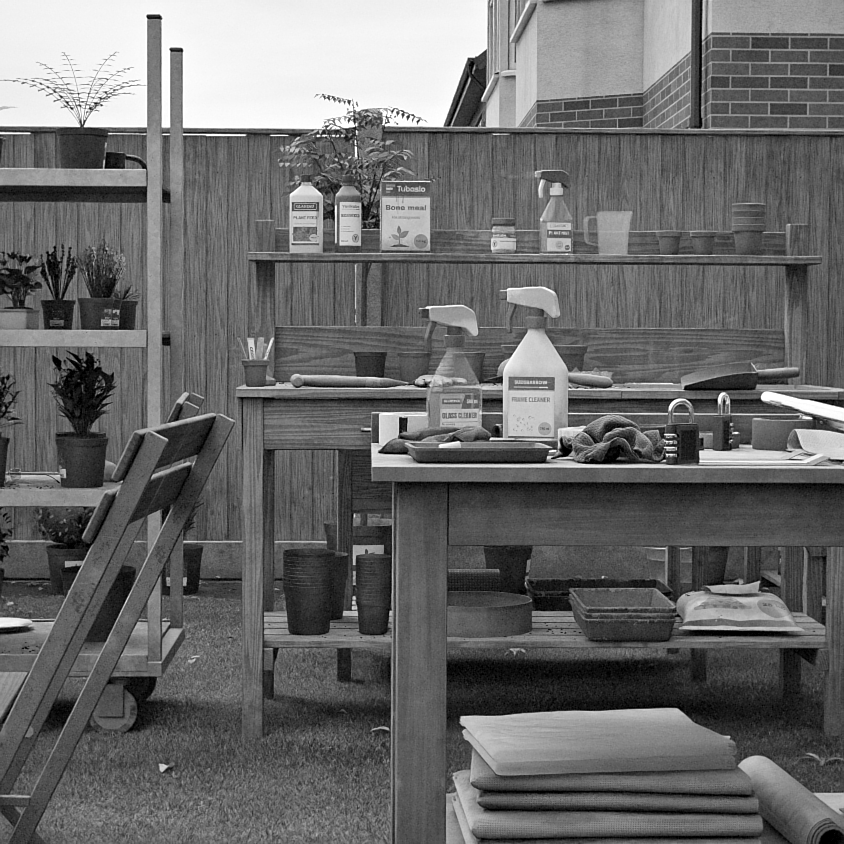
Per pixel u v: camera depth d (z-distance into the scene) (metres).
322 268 7.615
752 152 7.644
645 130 7.613
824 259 7.669
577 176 7.630
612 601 4.977
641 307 7.661
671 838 2.785
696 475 2.616
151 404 4.575
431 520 2.636
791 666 5.175
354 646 4.640
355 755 4.413
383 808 3.927
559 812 2.781
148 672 4.601
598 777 2.782
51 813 3.901
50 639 1.774
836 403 4.627
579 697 5.128
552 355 3.018
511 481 2.610
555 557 7.700
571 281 7.644
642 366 5.174
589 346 5.167
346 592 5.362
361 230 5.135
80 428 4.758
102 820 3.845
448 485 2.639
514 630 4.732
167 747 4.505
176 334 5.092
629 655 5.831
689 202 7.646
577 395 4.584
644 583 5.783
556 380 3.010
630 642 4.659
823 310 7.679
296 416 4.595
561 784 2.779
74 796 4.017
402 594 2.640
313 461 7.652
